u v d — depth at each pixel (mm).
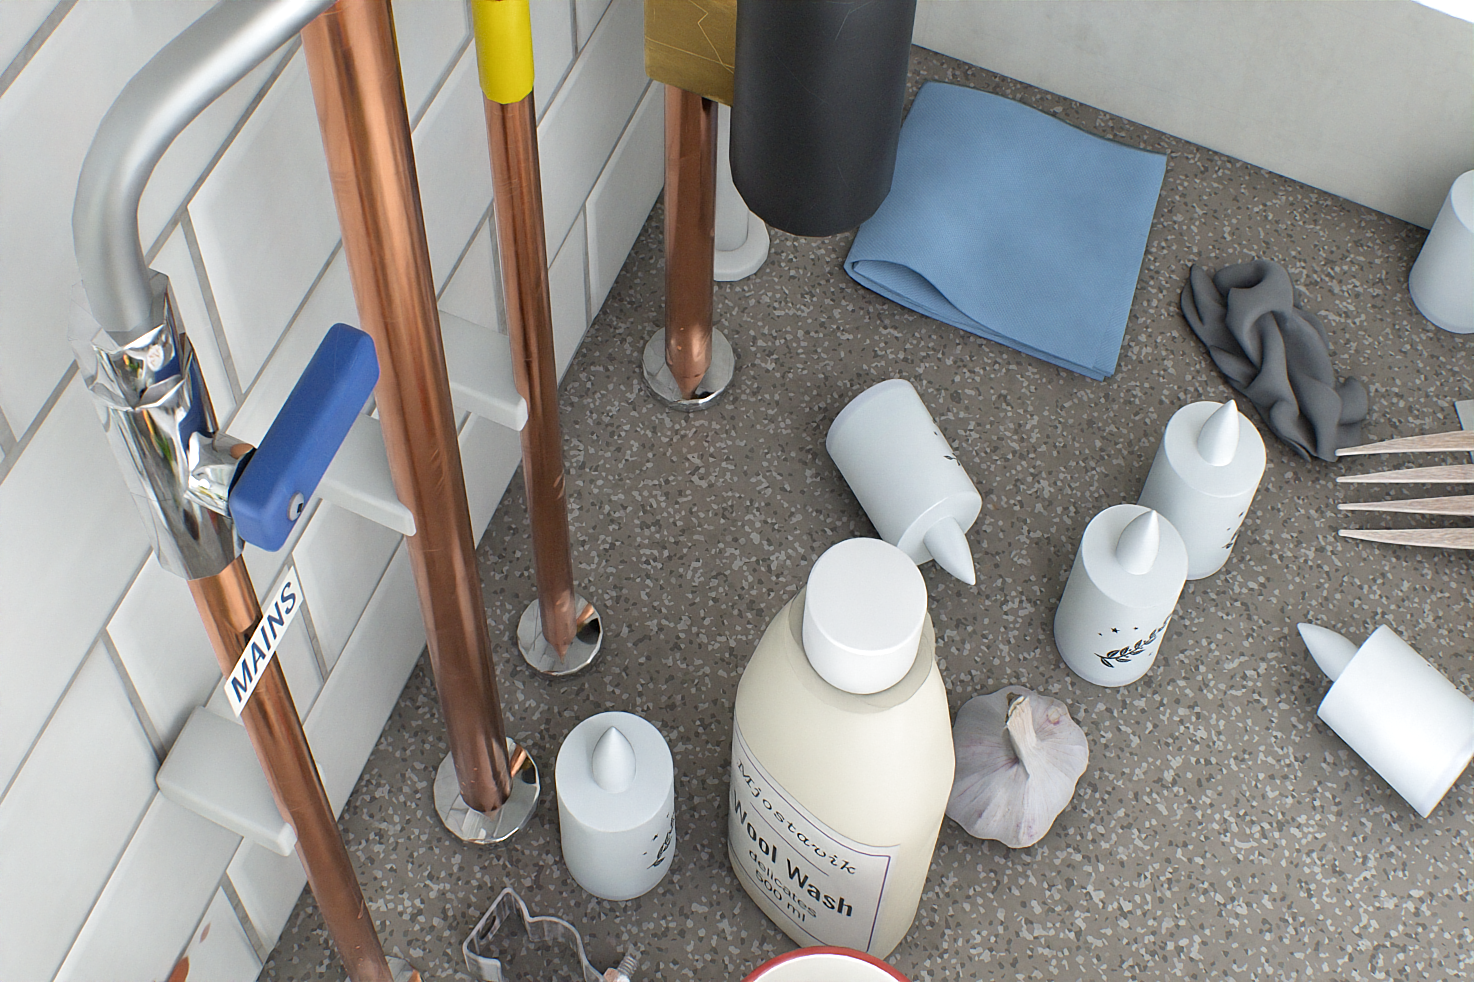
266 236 493
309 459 373
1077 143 883
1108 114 904
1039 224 855
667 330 785
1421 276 837
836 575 531
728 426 798
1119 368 821
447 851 691
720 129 779
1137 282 848
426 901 680
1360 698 695
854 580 530
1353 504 776
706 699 728
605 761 630
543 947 672
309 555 589
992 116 881
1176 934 682
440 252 619
